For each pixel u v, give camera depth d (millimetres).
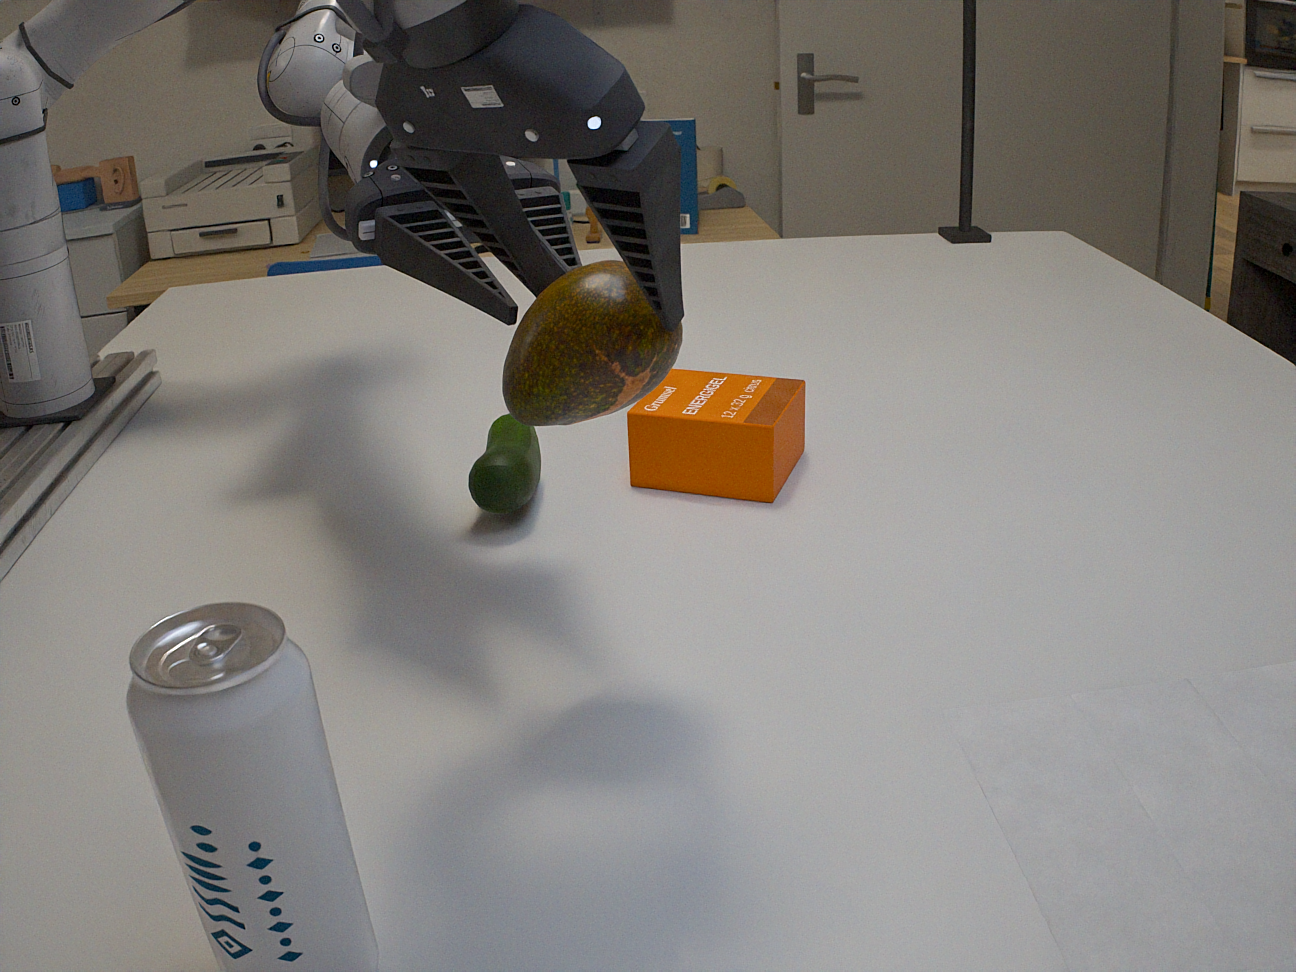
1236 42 6217
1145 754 542
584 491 862
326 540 809
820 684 621
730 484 832
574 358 537
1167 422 932
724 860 501
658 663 649
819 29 2619
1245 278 3365
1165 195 2943
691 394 864
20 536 807
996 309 1245
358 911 421
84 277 2459
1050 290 1312
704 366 1105
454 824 532
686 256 1513
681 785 551
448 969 448
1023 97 2742
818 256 1487
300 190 2522
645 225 471
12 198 876
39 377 943
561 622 694
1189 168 2913
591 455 922
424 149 511
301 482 904
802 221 2822
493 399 1051
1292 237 3040
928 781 541
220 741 353
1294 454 861
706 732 589
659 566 752
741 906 475
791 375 1071
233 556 793
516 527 813
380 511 848
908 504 815
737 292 1341
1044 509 796
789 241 1571
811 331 1192
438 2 399
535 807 541
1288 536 736
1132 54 2717
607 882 493
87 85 2666
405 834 526
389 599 729
